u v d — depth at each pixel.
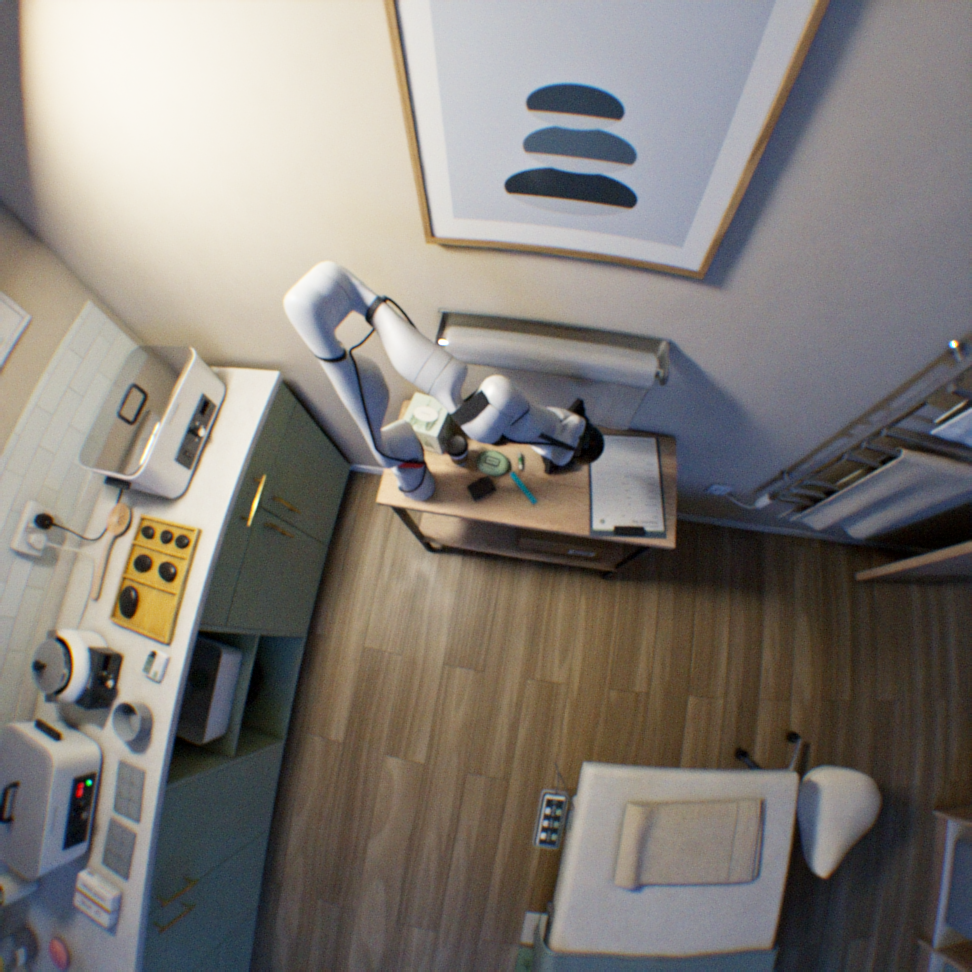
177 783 0.904
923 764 1.410
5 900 0.563
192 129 0.537
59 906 0.652
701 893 0.869
